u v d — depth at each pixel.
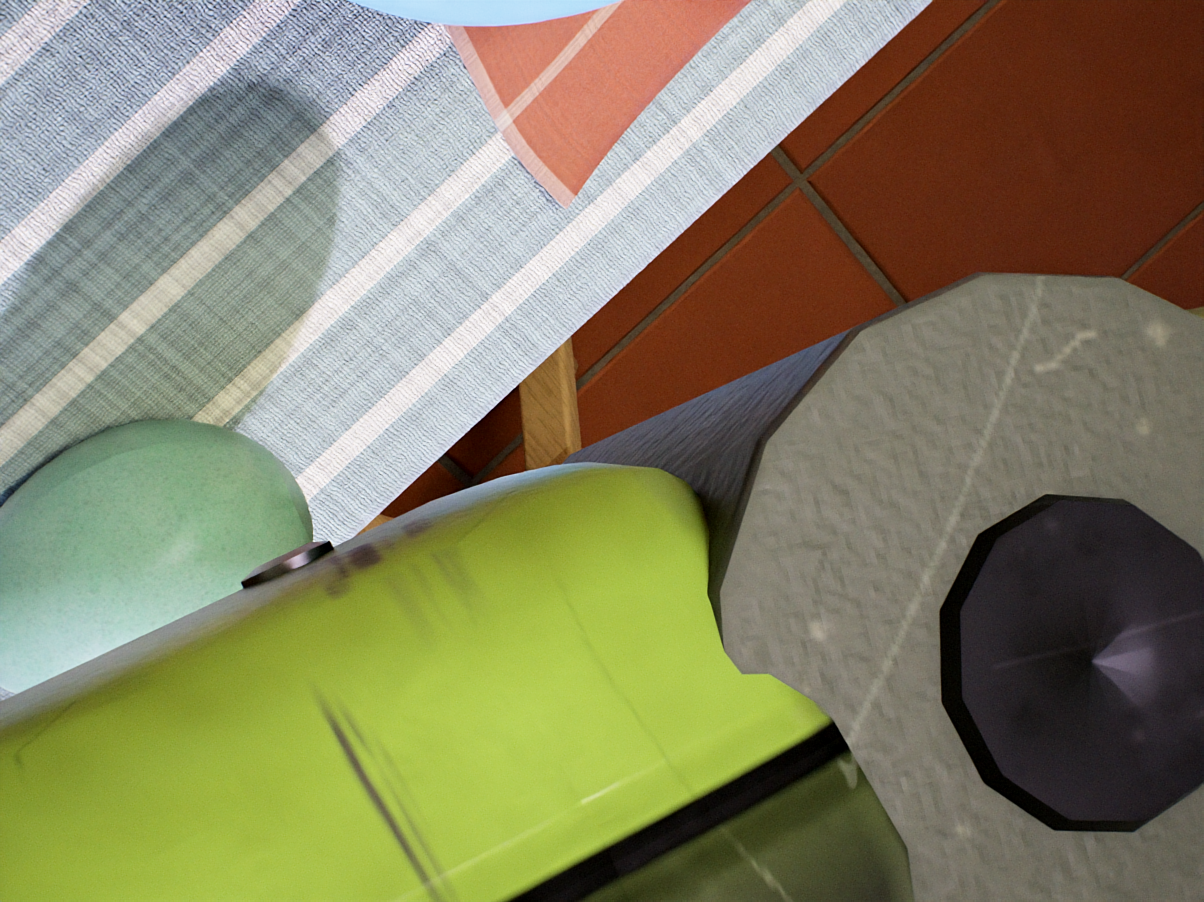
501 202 0.623
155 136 0.571
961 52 1.884
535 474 0.059
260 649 0.053
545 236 0.635
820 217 1.911
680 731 0.054
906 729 0.056
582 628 0.054
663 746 0.053
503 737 0.053
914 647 0.056
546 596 0.054
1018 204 1.993
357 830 0.051
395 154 0.602
